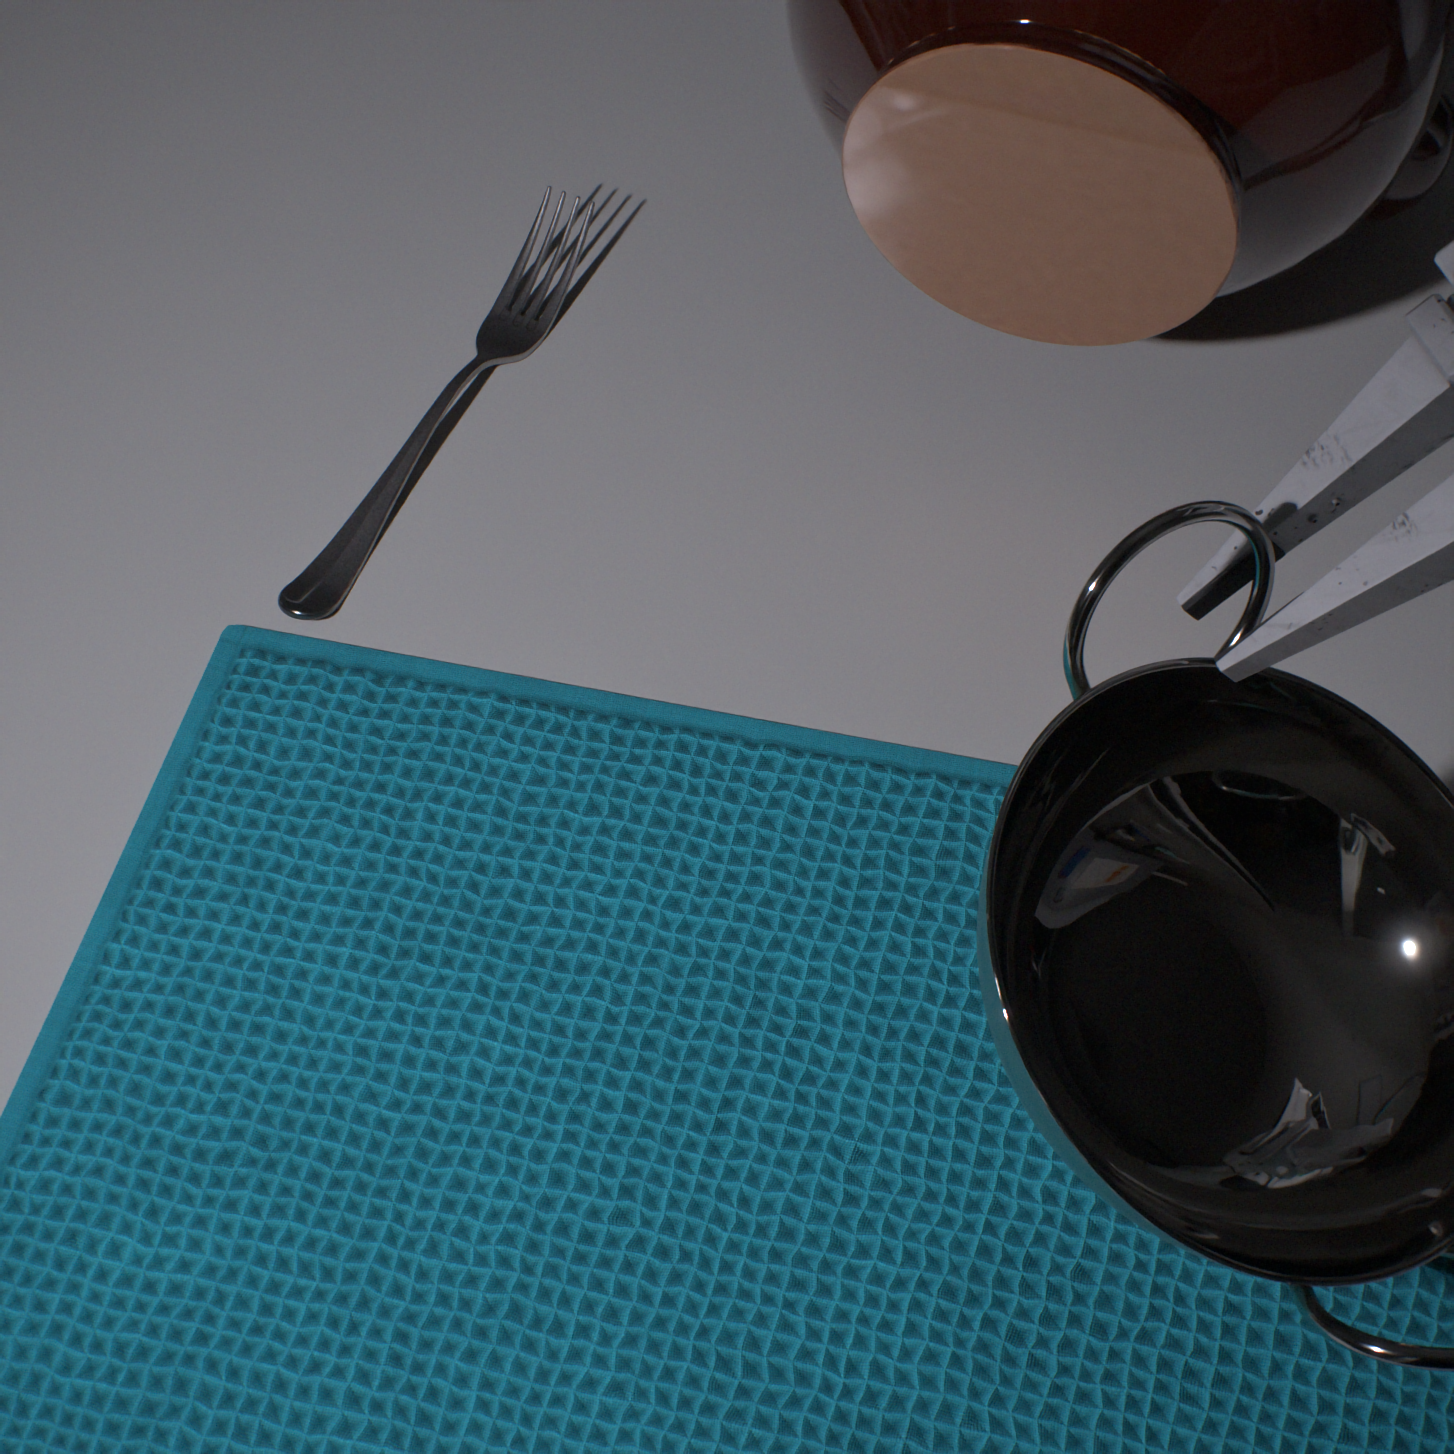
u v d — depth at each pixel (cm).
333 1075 104.1
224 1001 106.1
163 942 107.6
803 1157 100.9
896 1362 96.7
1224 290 112.7
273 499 118.6
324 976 106.3
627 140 127.6
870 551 114.8
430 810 109.7
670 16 131.4
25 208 128.3
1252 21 102.8
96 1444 97.6
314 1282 100.0
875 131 107.5
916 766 108.9
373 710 112.3
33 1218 102.1
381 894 107.9
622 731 110.9
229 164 128.7
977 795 108.1
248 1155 102.7
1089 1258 98.1
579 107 128.9
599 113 128.6
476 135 128.5
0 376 123.3
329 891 108.2
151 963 107.2
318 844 109.3
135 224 127.3
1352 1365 95.5
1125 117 103.2
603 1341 98.0
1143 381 118.2
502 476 118.3
